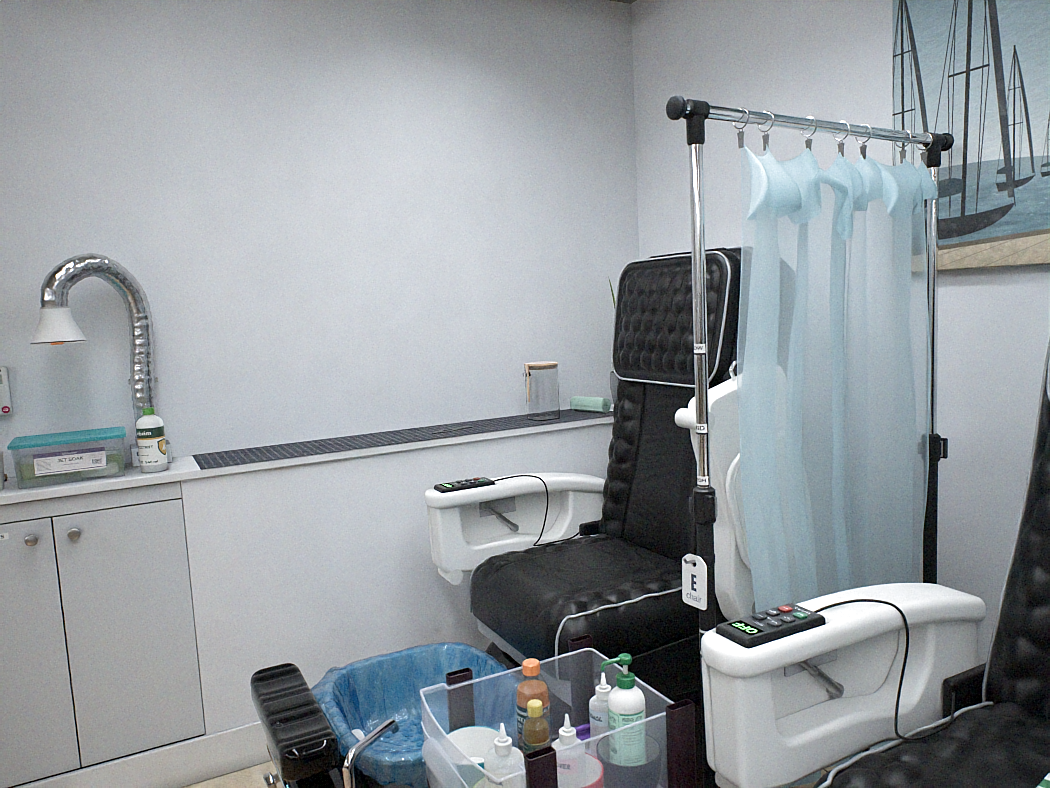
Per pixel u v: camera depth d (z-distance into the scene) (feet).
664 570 6.740
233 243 7.958
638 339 7.317
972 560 6.569
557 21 9.445
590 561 7.095
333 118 8.320
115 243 7.474
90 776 6.912
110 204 7.431
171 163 7.643
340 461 7.767
